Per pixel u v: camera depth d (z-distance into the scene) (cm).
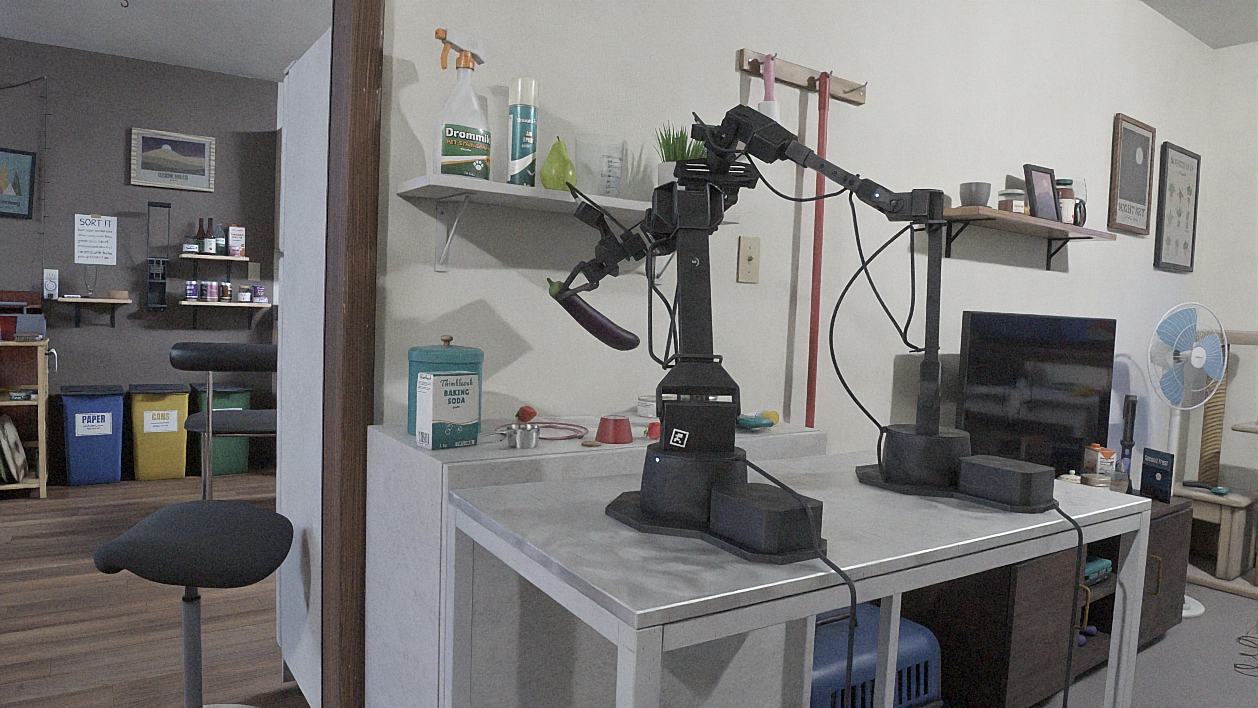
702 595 70.0
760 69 191.2
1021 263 270.2
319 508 175.2
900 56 224.4
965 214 225.3
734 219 169.2
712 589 71.6
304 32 398.8
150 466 436.2
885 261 226.6
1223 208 359.4
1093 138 295.2
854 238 218.0
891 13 220.9
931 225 117.8
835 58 208.6
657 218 107.7
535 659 121.2
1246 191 351.6
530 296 161.2
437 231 148.4
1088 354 264.6
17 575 283.2
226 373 490.6
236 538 170.1
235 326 491.7
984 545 91.8
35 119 423.3
